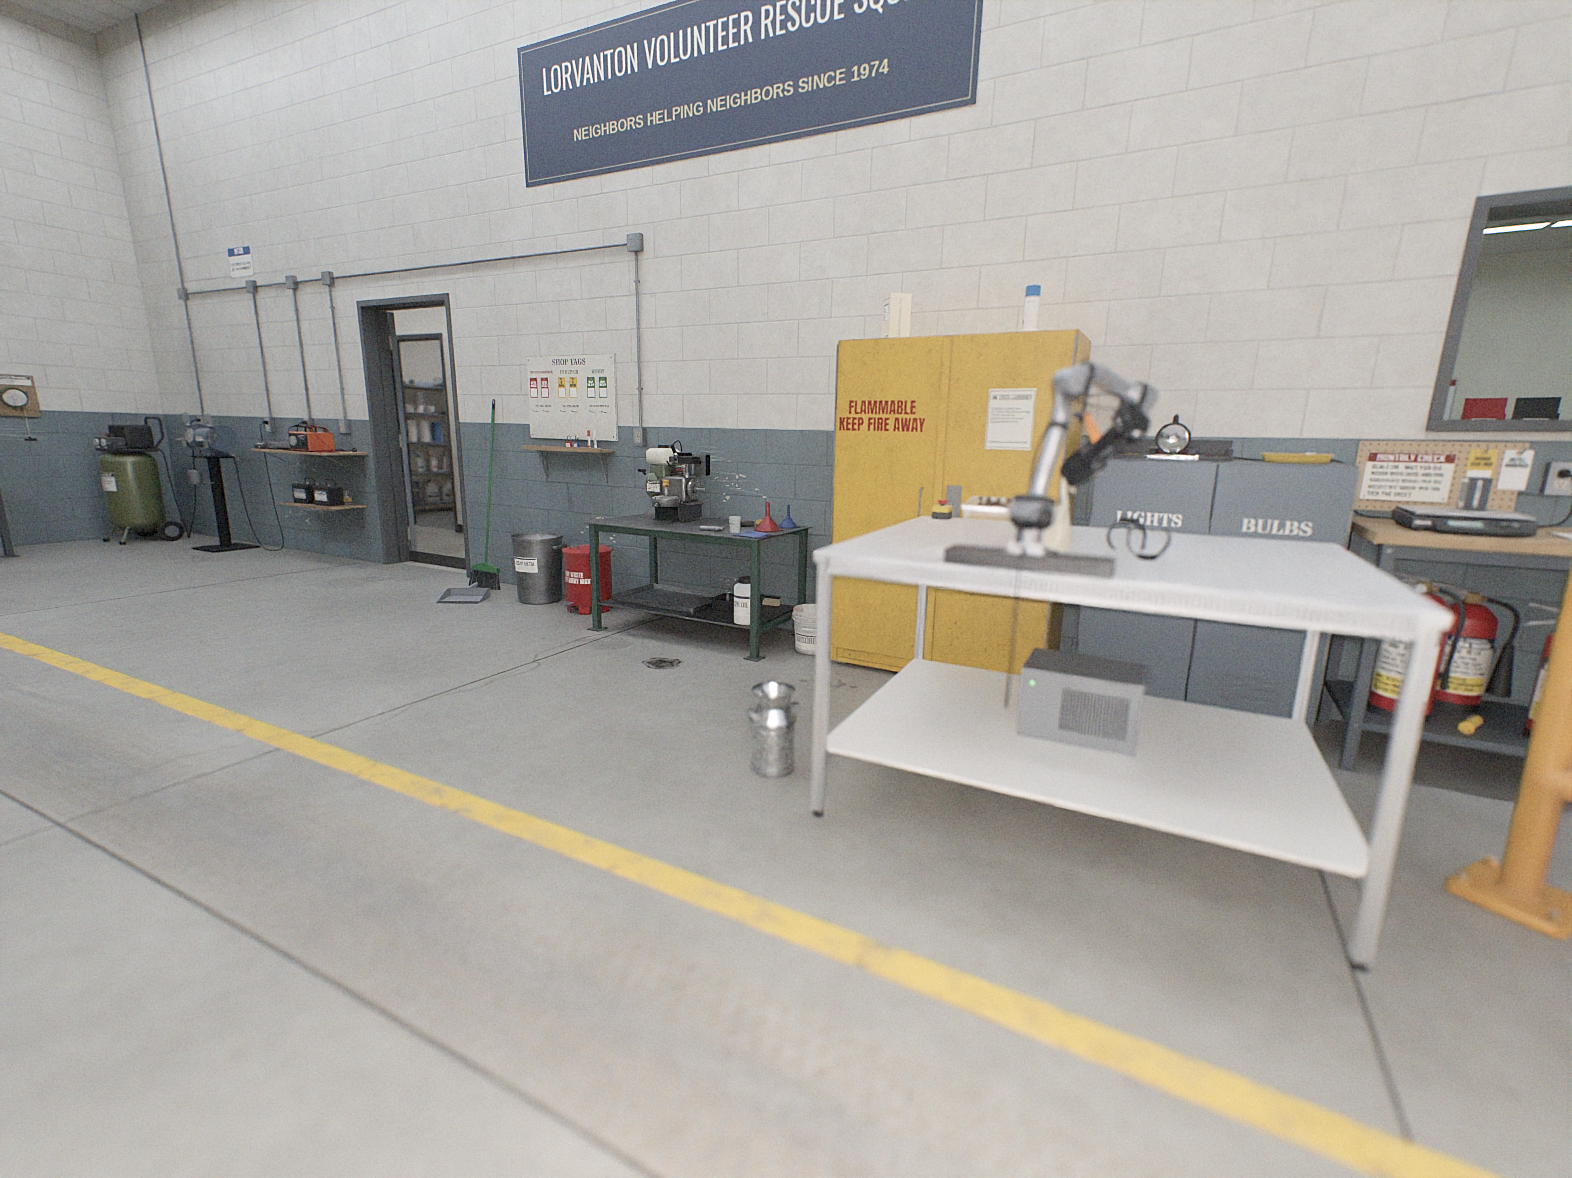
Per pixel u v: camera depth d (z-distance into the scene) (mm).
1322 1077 1434
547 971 1650
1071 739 2350
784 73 3897
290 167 5943
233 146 6237
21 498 6765
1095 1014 1564
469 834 2189
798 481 4284
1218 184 3109
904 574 2000
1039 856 2135
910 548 2236
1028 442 3159
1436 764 2823
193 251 6795
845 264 3923
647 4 4209
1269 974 1697
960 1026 1522
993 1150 1267
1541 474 2808
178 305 7077
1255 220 3072
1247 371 3171
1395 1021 1577
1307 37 2904
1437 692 2852
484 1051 1442
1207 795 2048
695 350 4460
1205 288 3191
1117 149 3256
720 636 4314
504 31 4714
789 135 3942
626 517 4517
